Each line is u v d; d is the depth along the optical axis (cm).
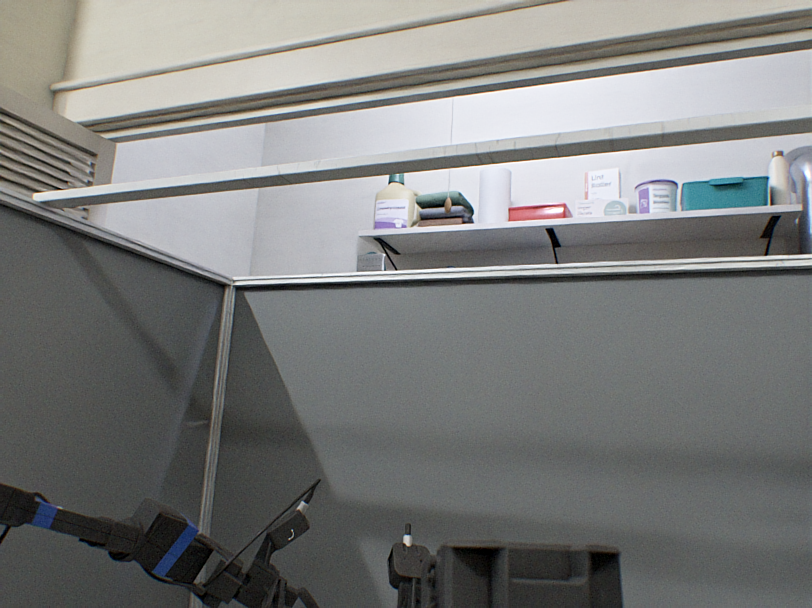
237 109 163.4
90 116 176.1
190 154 239.3
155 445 128.6
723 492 105.8
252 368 145.0
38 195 103.5
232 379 146.4
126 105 172.6
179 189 93.8
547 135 73.1
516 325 124.3
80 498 111.7
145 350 126.5
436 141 254.1
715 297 112.1
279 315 145.1
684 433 109.7
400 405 130.0
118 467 119.7
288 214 272.7
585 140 71.3
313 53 153.1
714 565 104.3
